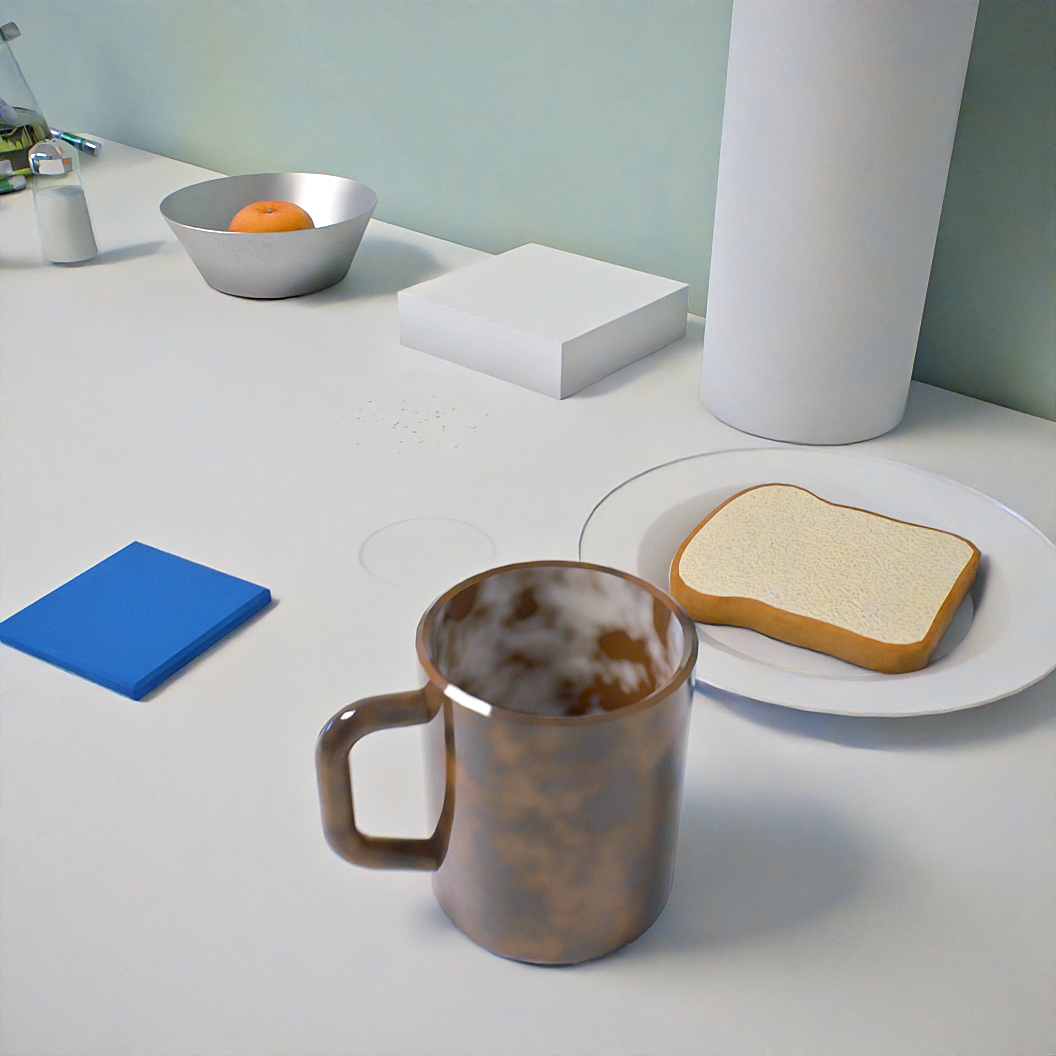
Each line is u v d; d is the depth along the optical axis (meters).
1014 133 0.648
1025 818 0.418
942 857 0.402
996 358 0.702
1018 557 0.534
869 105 0.566
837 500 0.588
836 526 0.547
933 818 0.418
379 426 0.675
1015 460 0.646
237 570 0.548
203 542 0.568
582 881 0.343
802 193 0.593
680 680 0.328
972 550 0.529
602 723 0.314
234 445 0.654
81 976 0.359
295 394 0.710
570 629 0.389
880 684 0.458
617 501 0.570
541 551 0.564
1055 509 0.601
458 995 0.354
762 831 0.412
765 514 0.556
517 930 0.354
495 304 0.740
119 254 0.924
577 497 0.608
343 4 0.945
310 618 0.516
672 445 0.658
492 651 0.387
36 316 0.813
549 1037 0.342
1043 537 0.542
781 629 0.491
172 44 1.111
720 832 0.411
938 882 0.393
